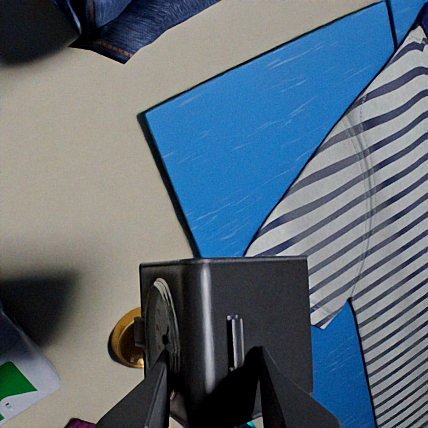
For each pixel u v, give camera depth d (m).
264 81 0.455
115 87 0.414
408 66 0.512
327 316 0.594
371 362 0.668
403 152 0.550
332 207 0.536
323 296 0.578
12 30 0.365
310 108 0.486
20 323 0.455
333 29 0.464
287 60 0.457
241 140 0.468
